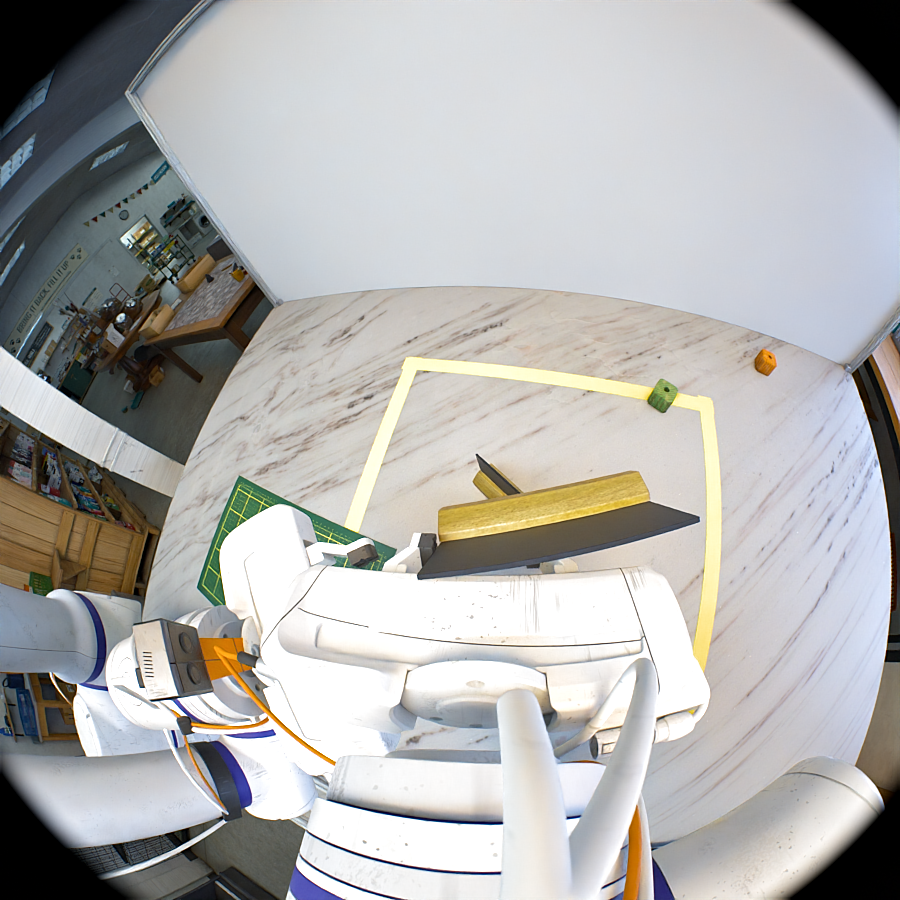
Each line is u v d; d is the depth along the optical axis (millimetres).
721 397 479
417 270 712
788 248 306
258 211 563
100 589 1147
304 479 581
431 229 590
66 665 128
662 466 457
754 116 142
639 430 491
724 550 375
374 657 107
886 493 607
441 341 660
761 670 267
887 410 409
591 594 129
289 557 191
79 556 1018
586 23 131
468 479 517
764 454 413
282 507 209
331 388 669
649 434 484
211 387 2256
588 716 84
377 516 520
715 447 445
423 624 121
